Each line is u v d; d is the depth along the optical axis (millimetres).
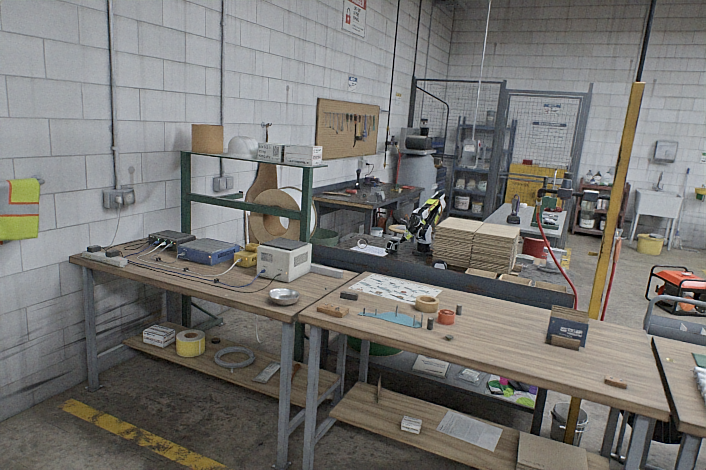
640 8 8020
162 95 3307
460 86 9443
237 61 3939
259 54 4179
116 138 3010
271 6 4221
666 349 2156
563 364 1903
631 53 8182
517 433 2547
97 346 3158
